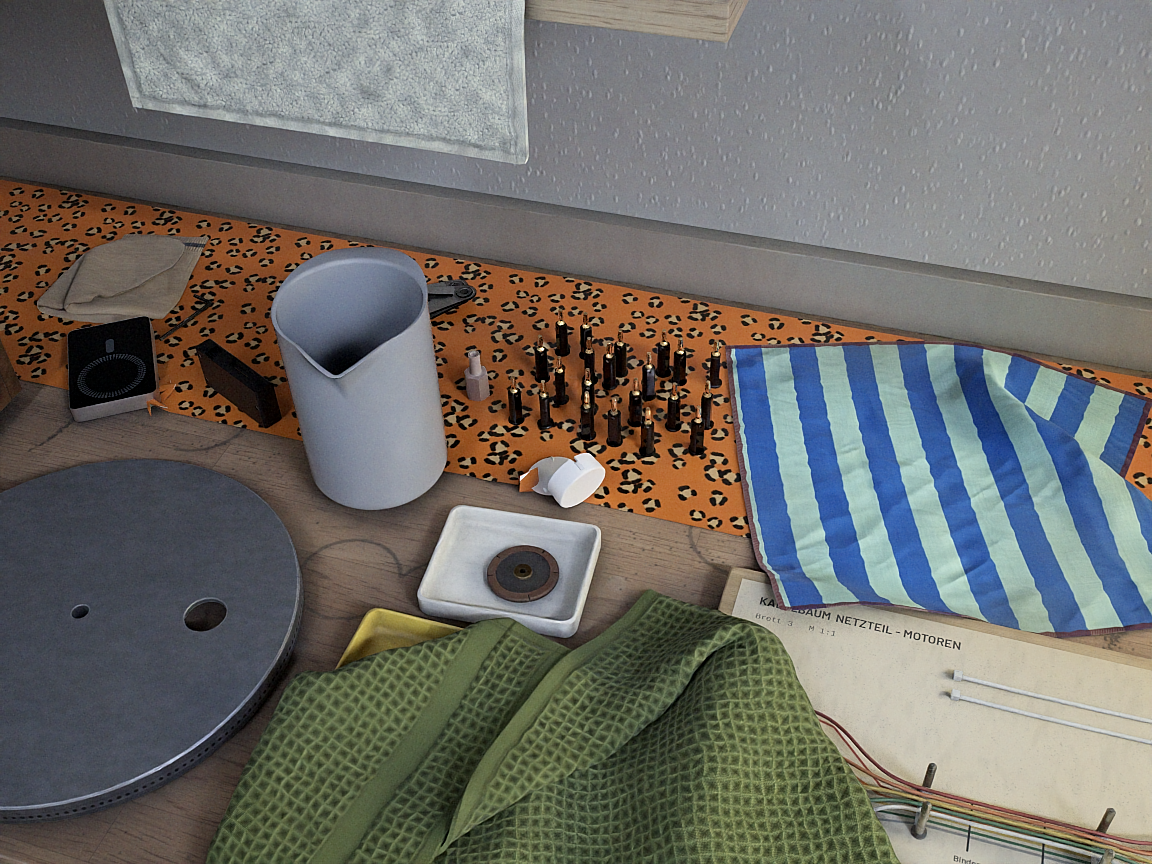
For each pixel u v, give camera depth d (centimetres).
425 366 85.3
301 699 75.2
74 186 125.0
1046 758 73.8
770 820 69.5
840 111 95.9
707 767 70.1
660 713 75.5
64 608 83.8
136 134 120.1
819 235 103.9
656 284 110.4
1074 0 85.1
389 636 83.5
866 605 82.4
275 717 75.0
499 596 85.2
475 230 112.7
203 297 111.4
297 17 63.4
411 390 84.9
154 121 118.3
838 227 102.8
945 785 72.7
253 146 116.6
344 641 83.7
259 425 99.1
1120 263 97.1
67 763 75.2
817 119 96.9
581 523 88.3
